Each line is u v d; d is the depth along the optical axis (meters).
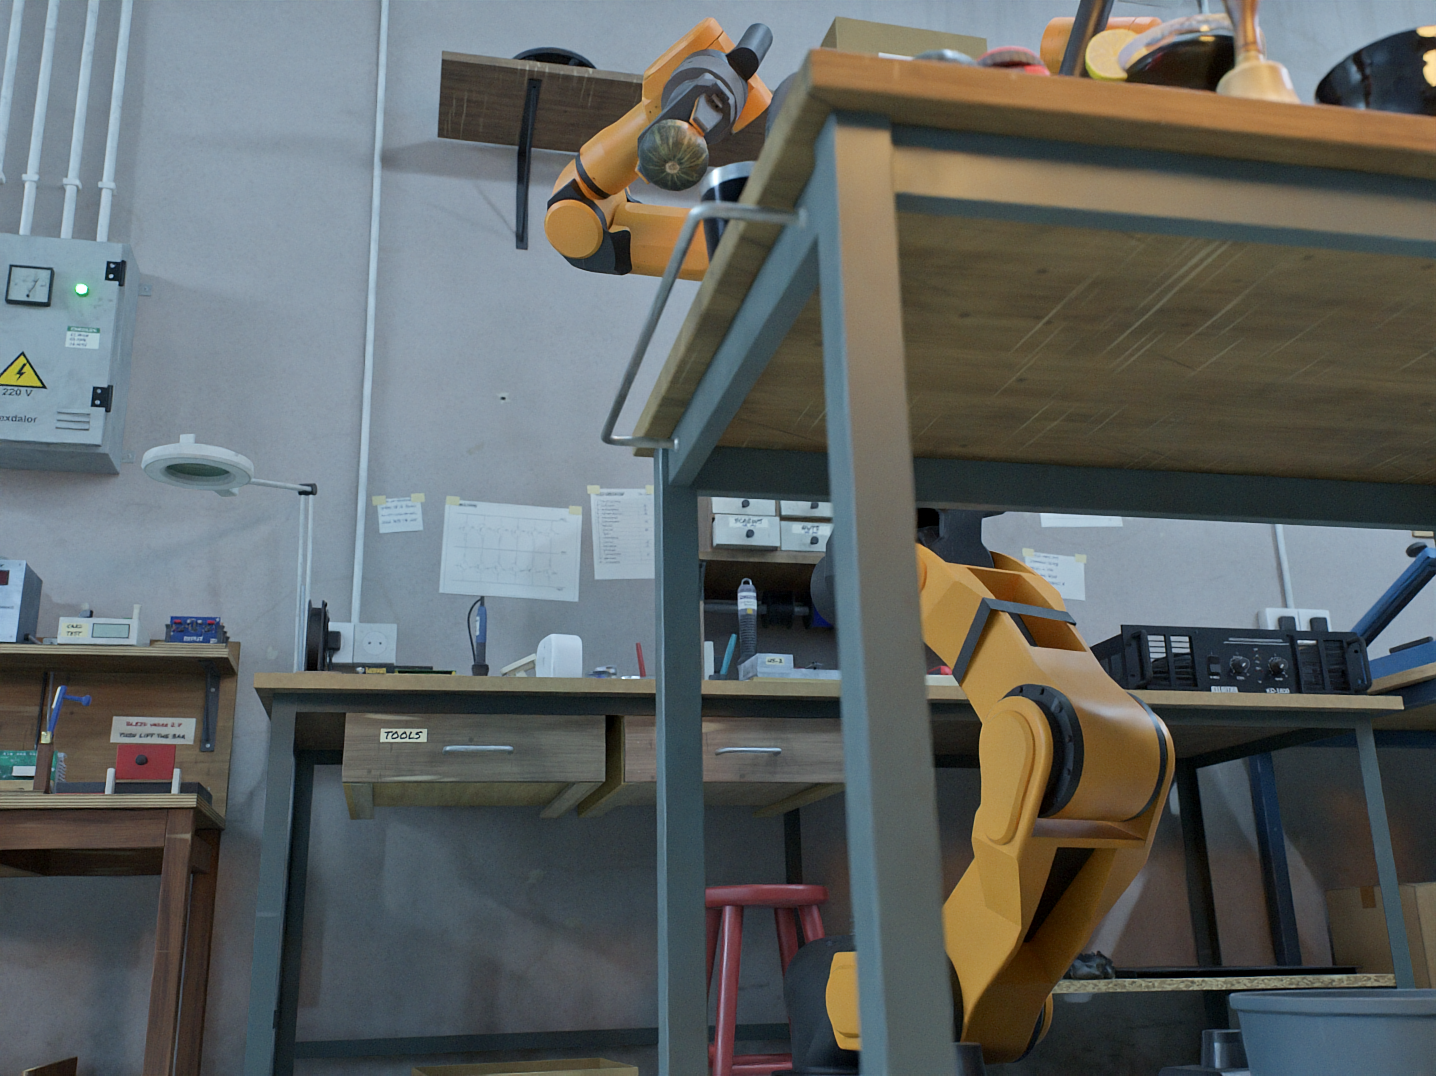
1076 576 3.473
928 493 1.399
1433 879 3.444
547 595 3.164
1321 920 3.348
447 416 3.239
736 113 1.564
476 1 3.579
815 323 1.104
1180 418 1.324
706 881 3.057
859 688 0.728
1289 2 4.184
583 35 3.620
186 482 2.531
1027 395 1.259
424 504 3.166
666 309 3.444
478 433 3.243
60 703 2.505
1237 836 3.364
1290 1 4.186
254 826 2.891
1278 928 3.244
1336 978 2.562
